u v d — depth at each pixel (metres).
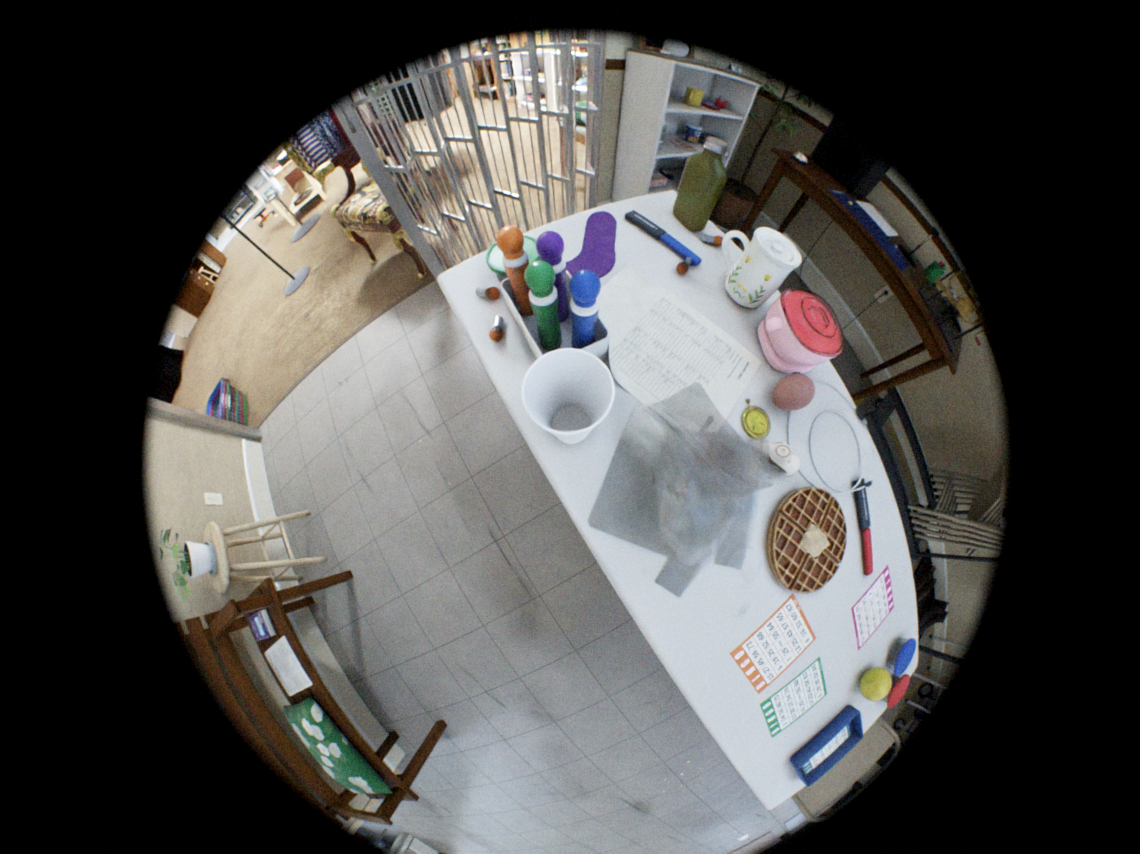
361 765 0.451
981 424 0.480
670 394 0.367
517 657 0.993
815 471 0.353
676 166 1.008
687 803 0.839
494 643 1.001
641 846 0.760
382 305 1.219
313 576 1.024
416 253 1.087
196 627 0.303
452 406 1.135
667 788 0.869
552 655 0.995
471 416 1.128
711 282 0.397
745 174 0.921
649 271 0.398
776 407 0.366
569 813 0.842
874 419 0.954
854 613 0.319
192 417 0.592
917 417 0.937
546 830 0.808
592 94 0.523
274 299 1.281
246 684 0.391
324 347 1.192
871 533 0.338
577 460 0.356
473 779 0.879
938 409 0.770
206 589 0.465
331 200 1.460
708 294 0.393
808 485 0.350
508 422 1.124
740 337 0.382
